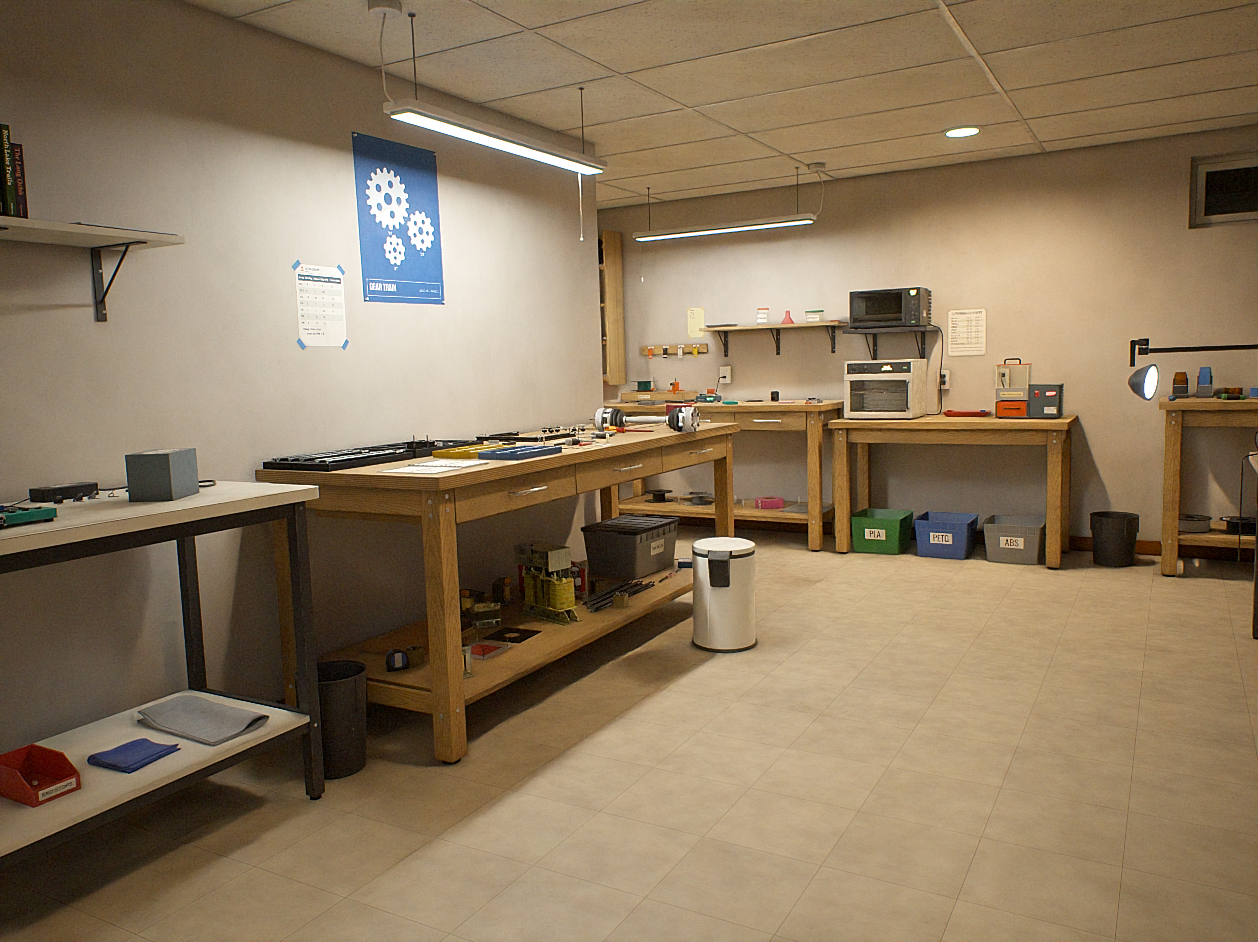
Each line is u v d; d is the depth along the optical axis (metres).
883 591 4.813
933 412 5.965
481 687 2.977
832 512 6.099
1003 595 4.663
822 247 6.197
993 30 3.375
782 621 4.325
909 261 5.936
